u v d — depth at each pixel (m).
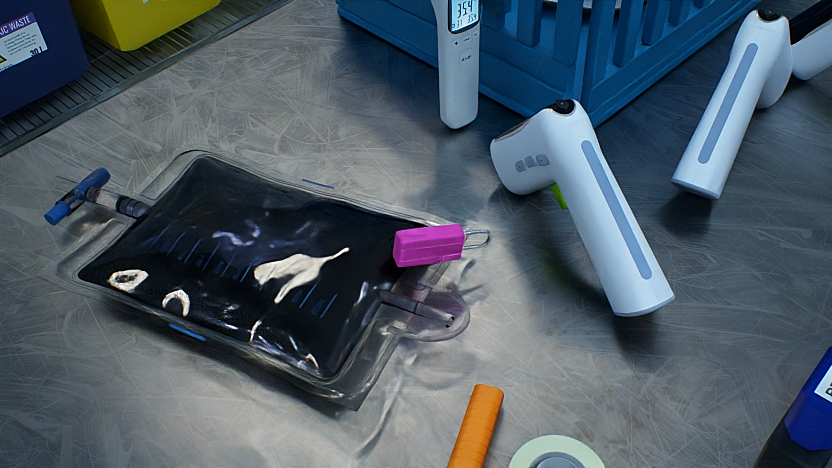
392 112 0.703
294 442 0.486
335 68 0.752
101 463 0.481
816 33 0.667
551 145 0.529
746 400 0.493
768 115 0.679
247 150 0.675
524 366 0.517
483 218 0.609
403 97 0.717
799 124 0.670
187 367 0.527
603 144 0.662
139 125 0.705
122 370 0.527
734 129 0.582
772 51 0.589
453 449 0.467
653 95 0.704
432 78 0.735
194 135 0.692
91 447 0.489
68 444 0.491
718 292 0.551
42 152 0.685
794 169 0.632
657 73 0.709
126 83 2.385
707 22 0.726
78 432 0.496
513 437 0.482
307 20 0.811
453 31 0.608
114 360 0.533
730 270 0.564
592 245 0.528
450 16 0.598
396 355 0.526
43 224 0.624
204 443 0.488
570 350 0.524
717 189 0.583
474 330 0.538
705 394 0.497
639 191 0.622
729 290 0.552
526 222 0.604
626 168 0.641
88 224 0.622
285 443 0.486
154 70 2.426
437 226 0.542
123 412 0.505
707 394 0.497
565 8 0.586
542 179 0.567
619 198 0.518
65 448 0.489
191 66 0.764
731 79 0.588
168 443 0.489
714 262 0.570
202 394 0.512
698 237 0.587
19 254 0.603
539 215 0.609
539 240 0.591
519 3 0.617
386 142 0.675
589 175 0.517
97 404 0.510
